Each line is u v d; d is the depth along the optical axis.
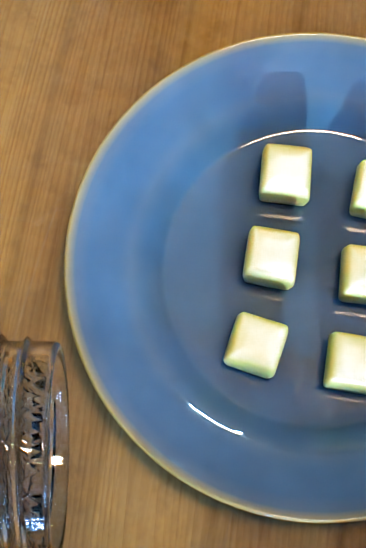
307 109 0.429
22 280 0.423
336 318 0.411
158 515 0.399
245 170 0.427
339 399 0.403
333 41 0.427
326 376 0.393
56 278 0.423
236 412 0.400
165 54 0.447
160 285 0.414
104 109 0.441
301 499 0.383
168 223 0.421
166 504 0.400
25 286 0.422
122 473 0.403
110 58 0.447
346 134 0.430
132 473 0.403
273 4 0.452
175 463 0.385
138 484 0.402
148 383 0.397
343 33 0.449
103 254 0.409
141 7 0.452
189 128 0.423
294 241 0.402
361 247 0.402
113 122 0.439
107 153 0.416
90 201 0.412
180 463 0.386
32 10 0.453
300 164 0.409
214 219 0.421
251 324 0.393
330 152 0.428
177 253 0.418
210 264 0.417
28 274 0.423
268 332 0.392
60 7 0.453
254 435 0.395
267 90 0.427
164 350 0.405
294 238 0.402
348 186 0.424
